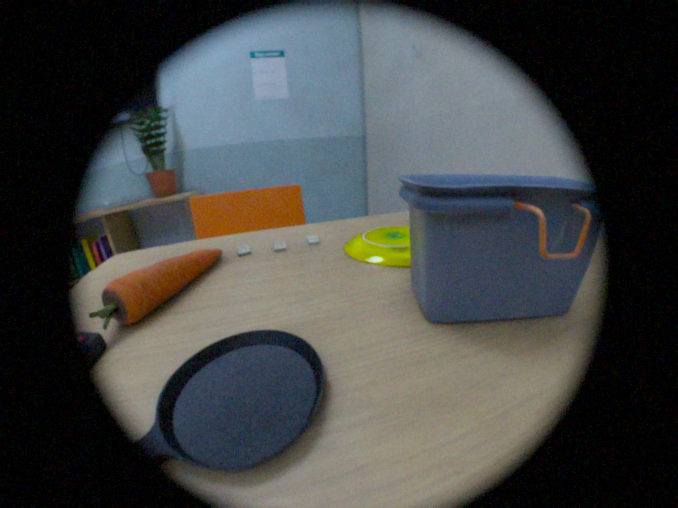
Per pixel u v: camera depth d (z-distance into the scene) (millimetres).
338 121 1547
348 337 231
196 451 132
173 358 215
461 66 729
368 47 1306
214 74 1242
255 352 218
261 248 508
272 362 205
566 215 172
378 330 238
